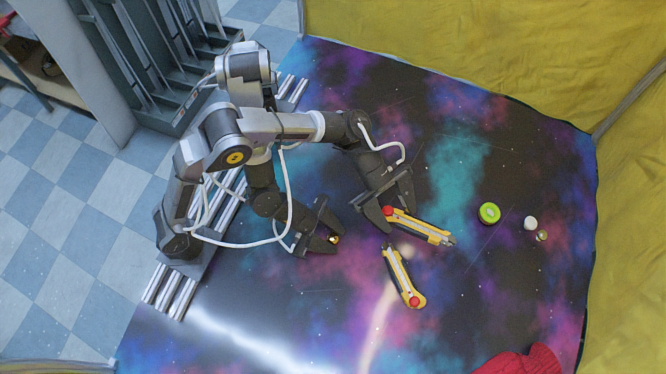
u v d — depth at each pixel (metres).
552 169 0.991
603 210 0.899
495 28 0.926
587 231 0.901
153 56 1.792
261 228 0.901
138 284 1.518
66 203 1.689
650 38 0.710
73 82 1.338
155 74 1.790
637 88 0.807
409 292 0.820
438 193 0.950
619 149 0.886
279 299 0.824
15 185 1.732
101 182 1.750
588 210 0.931
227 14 2.347
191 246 0.788
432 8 0.946
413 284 0.825
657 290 0.578
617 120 0.927
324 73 1.132
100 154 1.829
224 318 0.800
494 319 0.802
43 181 1.747
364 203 0.735
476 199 0.944
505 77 1.049
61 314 1.421
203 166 0.560
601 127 0.987
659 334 0.541
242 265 0.858
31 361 0.472
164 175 1.773
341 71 1.137
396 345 0.779
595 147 1.033
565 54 0.877
